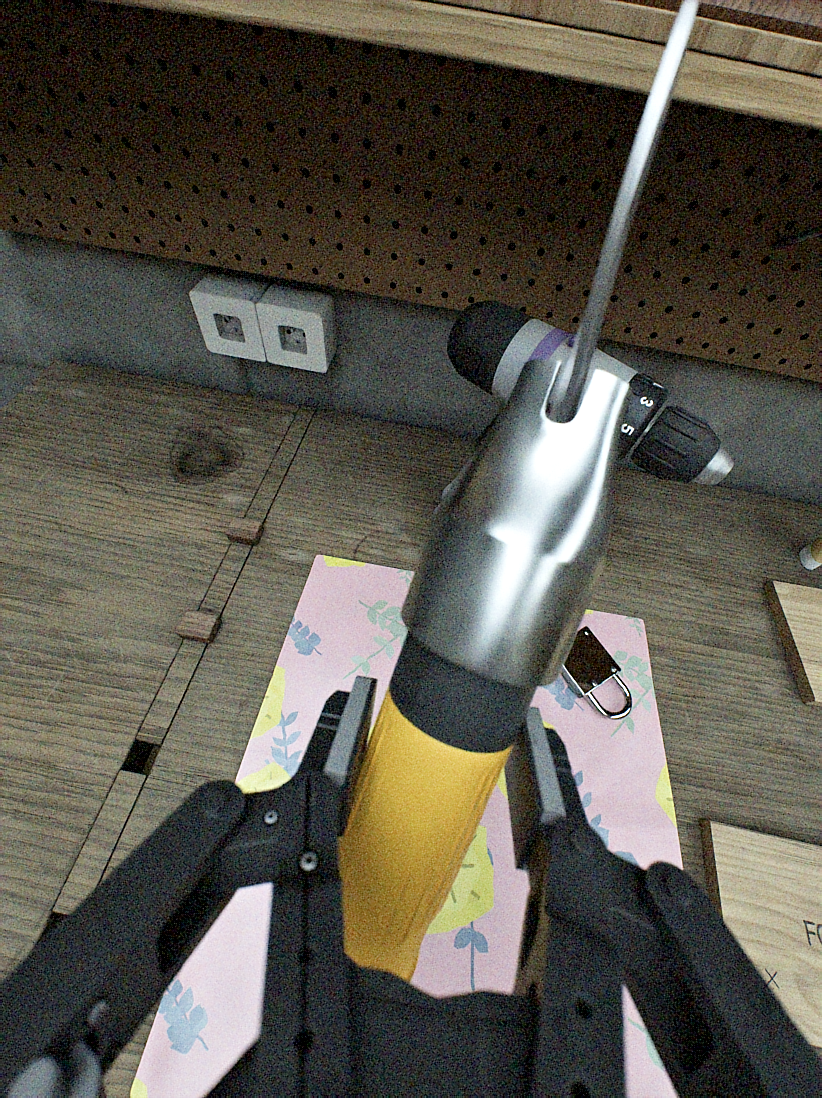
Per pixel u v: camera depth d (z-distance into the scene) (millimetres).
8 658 366
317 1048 54
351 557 458
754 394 477
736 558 511
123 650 380
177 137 333
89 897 69
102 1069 65
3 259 490
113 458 500
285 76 295
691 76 160
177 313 513
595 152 302
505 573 95
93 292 507
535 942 77
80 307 527
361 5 159
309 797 89
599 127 291
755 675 428
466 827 114
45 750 331
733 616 465
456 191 334
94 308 525
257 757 343
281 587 430
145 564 429
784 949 296
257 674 381
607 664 401
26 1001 57
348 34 166
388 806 113
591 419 101
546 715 385
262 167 341
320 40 278
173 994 264
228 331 487
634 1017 278
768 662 438
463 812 111
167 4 166
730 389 477
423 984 278
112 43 293
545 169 314
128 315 526
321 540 466
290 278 412
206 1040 254
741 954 75
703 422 273
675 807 354
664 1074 264
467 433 593
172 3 166
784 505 571
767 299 359
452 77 282
